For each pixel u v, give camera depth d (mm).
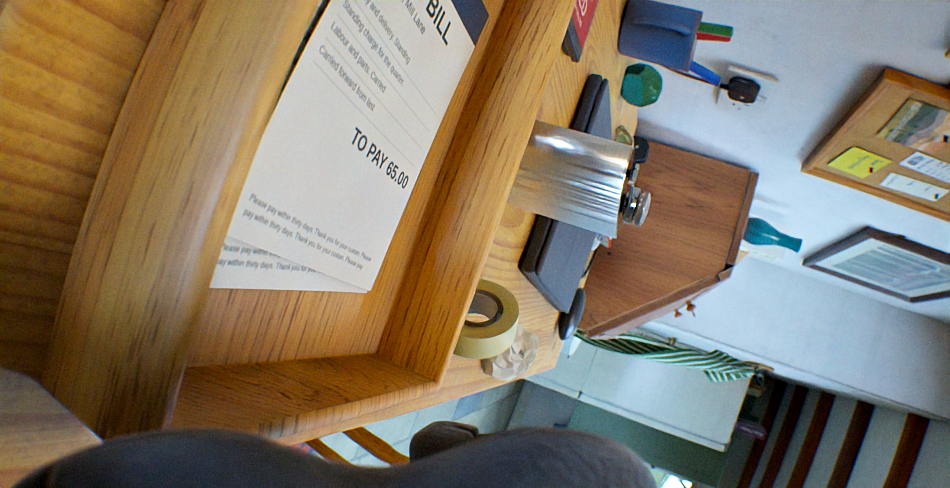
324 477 56
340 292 237
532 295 657
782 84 795
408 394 239
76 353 113
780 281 1974
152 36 120
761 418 4888
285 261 194
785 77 772
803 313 1926
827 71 704
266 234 175
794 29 651
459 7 247
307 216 194
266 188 168
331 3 166
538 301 706
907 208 1001
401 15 207
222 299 169
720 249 1154
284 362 210
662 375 3744
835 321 1883
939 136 689
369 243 242
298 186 184
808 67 718
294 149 175
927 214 935
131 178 114
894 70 617
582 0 413
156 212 110
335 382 210
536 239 541
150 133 115
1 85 91
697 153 1233
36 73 97
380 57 204
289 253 191
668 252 1186
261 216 170
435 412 3066
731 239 1151
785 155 1039
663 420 3682
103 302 112
